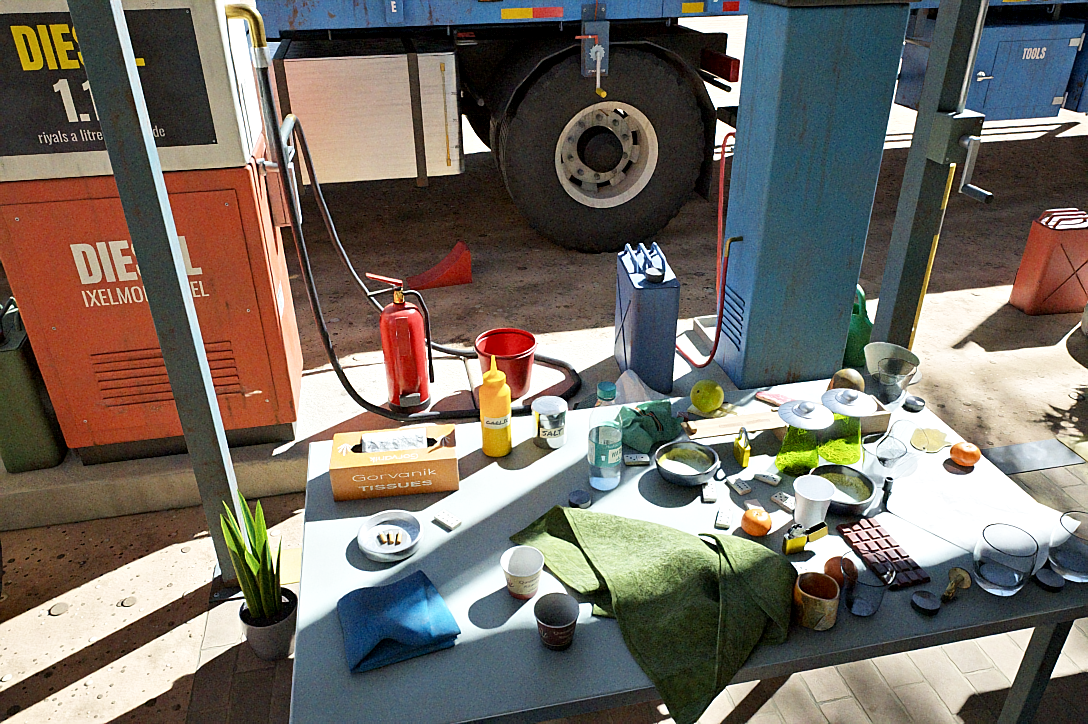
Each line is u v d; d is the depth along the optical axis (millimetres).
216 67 2124
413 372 2791
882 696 2004
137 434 2580
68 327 2371
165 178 2236
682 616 1209
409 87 3979
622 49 4079
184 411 2044
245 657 2127
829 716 1956
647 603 1261
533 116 4133
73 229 2246
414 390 2825
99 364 2437
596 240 4531
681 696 1133
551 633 1167
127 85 1674
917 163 2181
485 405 1559
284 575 2384
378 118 4018
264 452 2675
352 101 3955
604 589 1280
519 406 2858
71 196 2208
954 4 1981
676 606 1238
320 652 1194
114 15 1614
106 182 2210
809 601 1201
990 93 4636
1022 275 3861
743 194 2762
